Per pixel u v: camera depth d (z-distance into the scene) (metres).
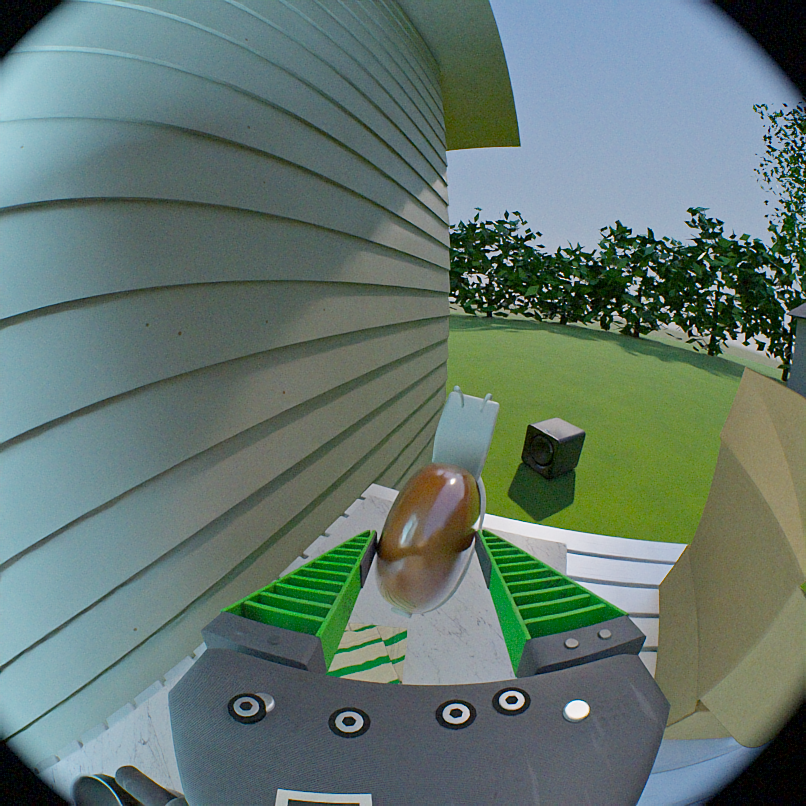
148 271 0.245
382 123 0.602
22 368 0.127
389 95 0.595
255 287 0.408
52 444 0.166
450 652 0.246
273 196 0.383
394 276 0.820
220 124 0.246
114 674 0.162
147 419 0.280
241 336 0.398
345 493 0.745
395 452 1.015
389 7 0.398
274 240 0.416
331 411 0.645
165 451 0.303
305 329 0.524
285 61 0.268
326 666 0.065
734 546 0.110
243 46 0.191
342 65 0.387
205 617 0.349
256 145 0.314
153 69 0.113
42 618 0.099
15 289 0.102
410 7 0.452
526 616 0.074
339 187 0.529
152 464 0.285
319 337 0.562
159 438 0.296
